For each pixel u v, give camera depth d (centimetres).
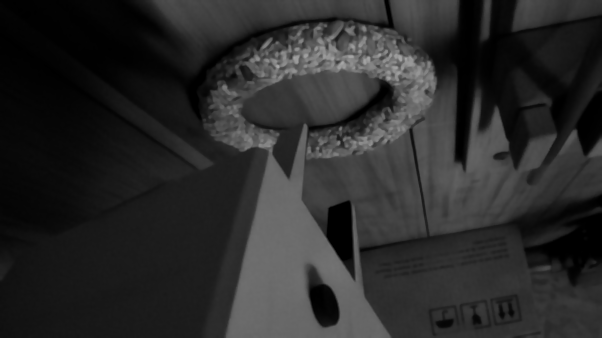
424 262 64.1
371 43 18.9
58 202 18.3
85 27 17.3
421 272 63.8
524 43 18.5
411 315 62.4
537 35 18.5
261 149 7.2
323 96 25.0
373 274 65.1
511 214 58.4
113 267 6.4
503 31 18.8
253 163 6.9
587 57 13.9
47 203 17.6
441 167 37.9
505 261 61.9
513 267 61.4
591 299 87.2
